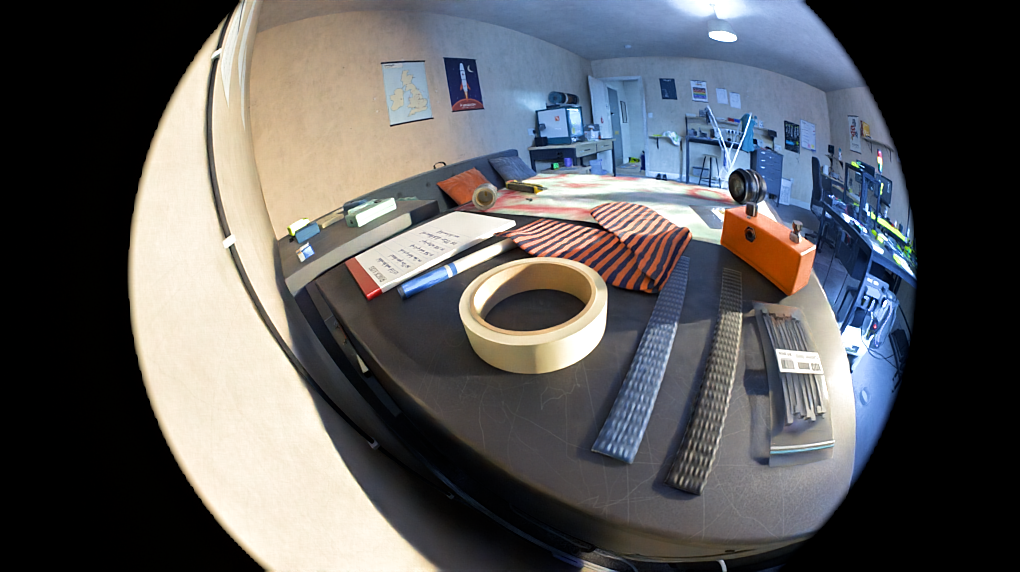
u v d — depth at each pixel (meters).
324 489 0.059
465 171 2.045
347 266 0.310
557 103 2.995
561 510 0.124
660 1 1.183
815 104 1.417
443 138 2.074
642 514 0.063
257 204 0.483
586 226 0.320
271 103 0.812
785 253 0.136
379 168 1.689
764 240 0.161
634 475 0.081
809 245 0.122
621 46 2.857
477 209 0.457
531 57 2.636
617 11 1.629
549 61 2.936
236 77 0.139
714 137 3.190
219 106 0.078
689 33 1.768
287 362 0.155
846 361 0.063
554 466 0.093
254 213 0.354
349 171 1.500
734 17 0.892
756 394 0.091
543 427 0.112
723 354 0.120
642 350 0.141
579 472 0.088
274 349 0.137
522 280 0.211
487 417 0.121
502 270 0.201
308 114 1.088
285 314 0.287
